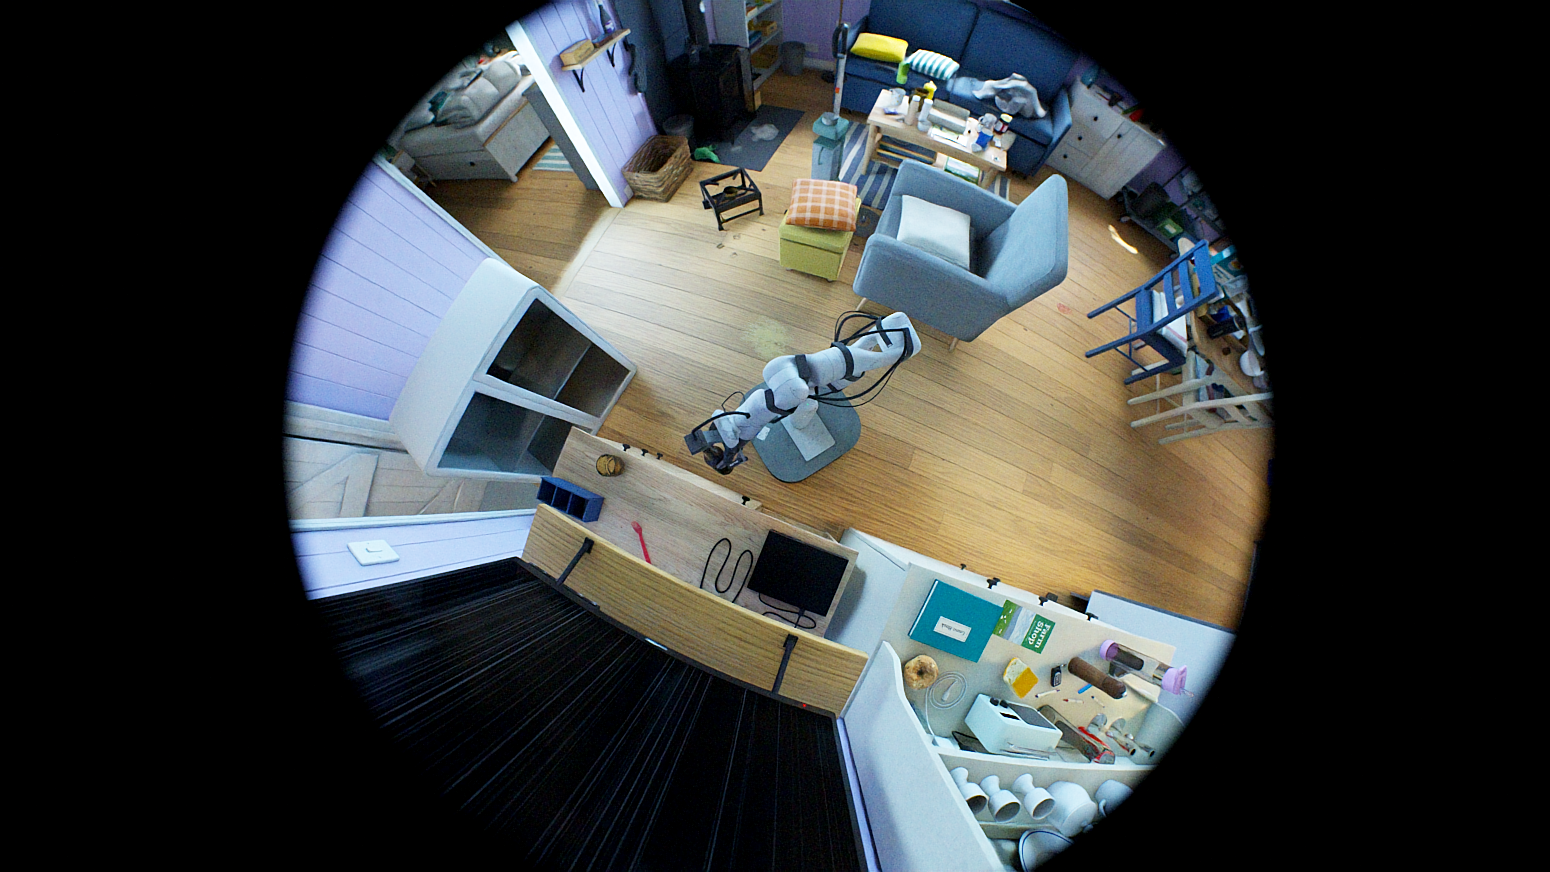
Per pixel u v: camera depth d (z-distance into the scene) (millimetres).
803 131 1999
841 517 1570
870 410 1645
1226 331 808
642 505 1007
